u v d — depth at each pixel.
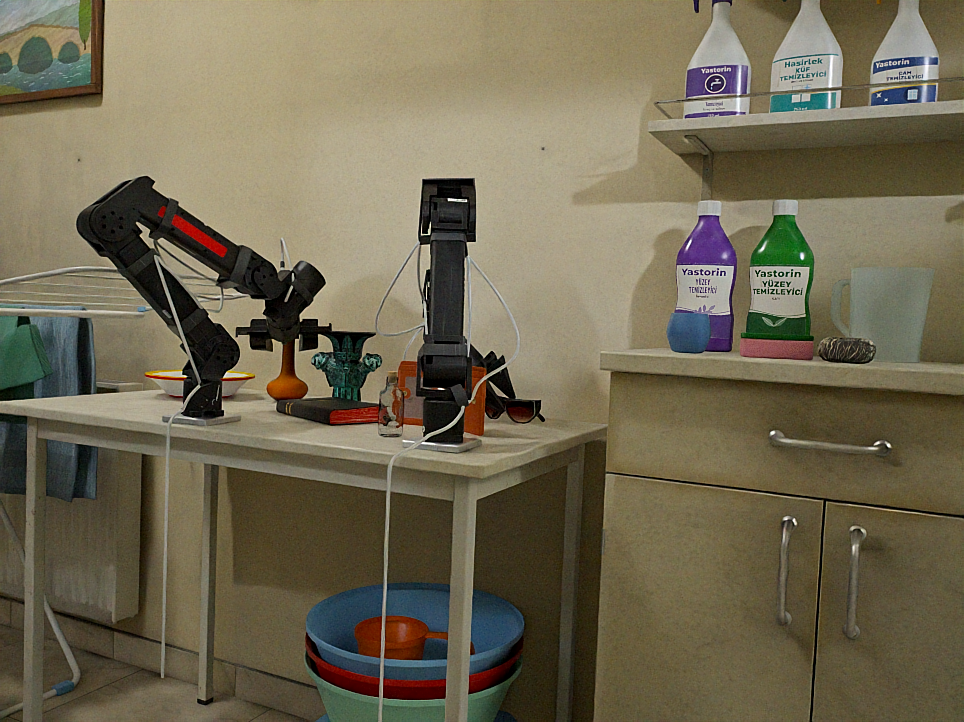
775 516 1.120
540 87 1.639
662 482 1.187
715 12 1.388
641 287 1.560
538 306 1.653
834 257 1.411
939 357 1.346
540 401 1.521
